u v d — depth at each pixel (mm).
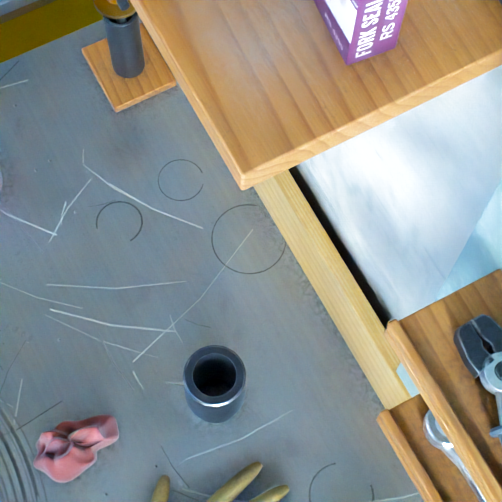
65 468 1076
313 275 1152
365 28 560
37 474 1101
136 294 1173
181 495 1095
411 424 831
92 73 1273
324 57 591
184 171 1228
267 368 1145
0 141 1238
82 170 1227
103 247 1193
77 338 1154
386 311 1083
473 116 705
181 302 1170
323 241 1091
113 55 1222
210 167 1231
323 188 1090
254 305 1170
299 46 593
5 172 1224
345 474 1105
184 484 1099
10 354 1146
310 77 586
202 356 1049
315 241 1091
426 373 645
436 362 658
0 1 1330
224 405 1036
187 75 585
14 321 1160
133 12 1135
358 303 1068
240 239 1199
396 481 1104
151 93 1255
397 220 929
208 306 1169
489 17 601
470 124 714
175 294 1174
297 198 1108
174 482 1100
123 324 1160
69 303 1168
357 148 940
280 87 583
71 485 1097
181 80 593
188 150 1238
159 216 1207
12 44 1417
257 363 1147
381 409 1131
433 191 825
